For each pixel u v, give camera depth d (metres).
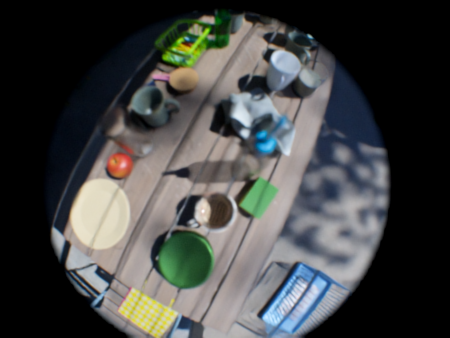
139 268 0.391
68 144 1.199
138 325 0.598
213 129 0.445
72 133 1.213
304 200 1.148
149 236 0.403
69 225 0.404
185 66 0.457
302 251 1.096
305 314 1.023
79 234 0.387
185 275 0.350
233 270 0.393
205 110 0.453
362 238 1.107
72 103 1.258
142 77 0.470
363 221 1.126
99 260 0.392
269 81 0.428
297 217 1.131
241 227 0.408
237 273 0.392
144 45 1.347
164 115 0.403
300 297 0.821
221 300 0.382
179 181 0.424
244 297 0.383
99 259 0.392
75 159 1.180
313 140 0.444
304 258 1.089
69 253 1.072
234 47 0.490
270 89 0.466
